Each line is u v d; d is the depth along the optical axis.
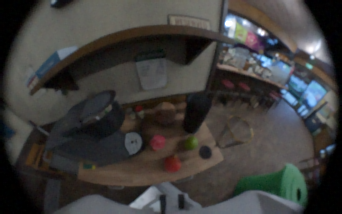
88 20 0.111
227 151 0.955
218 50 0.334
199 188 0.655
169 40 0.278
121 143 0.303
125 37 0.106
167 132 0.401
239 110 1.546
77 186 0.420
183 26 0.113
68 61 0.081
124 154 0.253
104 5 0.099
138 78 0.378
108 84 0.346
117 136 0.287
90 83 0.300
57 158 0.204
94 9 0.092
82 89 0.299
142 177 0.244
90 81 0.293
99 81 0.315
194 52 0.259
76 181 0.470
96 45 0.094
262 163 0.633
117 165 0.267
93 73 0.274
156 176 0.250
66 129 0.085
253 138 1.001
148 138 0.377
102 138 0.154
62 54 0.089
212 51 0.344
